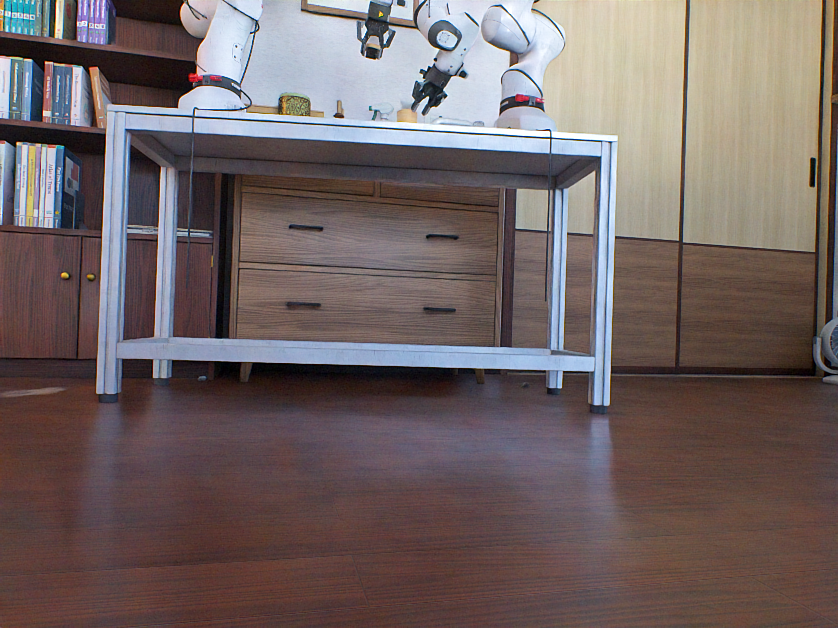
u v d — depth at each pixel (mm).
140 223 2149
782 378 2791
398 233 1966
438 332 1998
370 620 427
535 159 1664
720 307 2808
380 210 1951
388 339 1957
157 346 1387
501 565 532
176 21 2151
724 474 895
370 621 426
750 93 2850
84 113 1919
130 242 1873
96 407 1307
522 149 1461
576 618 440
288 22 2292
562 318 1835
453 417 1337
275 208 1872
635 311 2659
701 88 2785
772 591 497
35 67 1867
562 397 1773
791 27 2908
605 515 682
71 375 1850
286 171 1772
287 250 1880
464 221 2020
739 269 2833
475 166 1761
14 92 1823
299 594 463
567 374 2577
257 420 1215
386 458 923
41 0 1843
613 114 2635
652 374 2707
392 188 1961
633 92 2659
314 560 529
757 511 717
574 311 2588
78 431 1046
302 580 488
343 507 679
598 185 1489
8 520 601
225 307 2236
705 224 2790
